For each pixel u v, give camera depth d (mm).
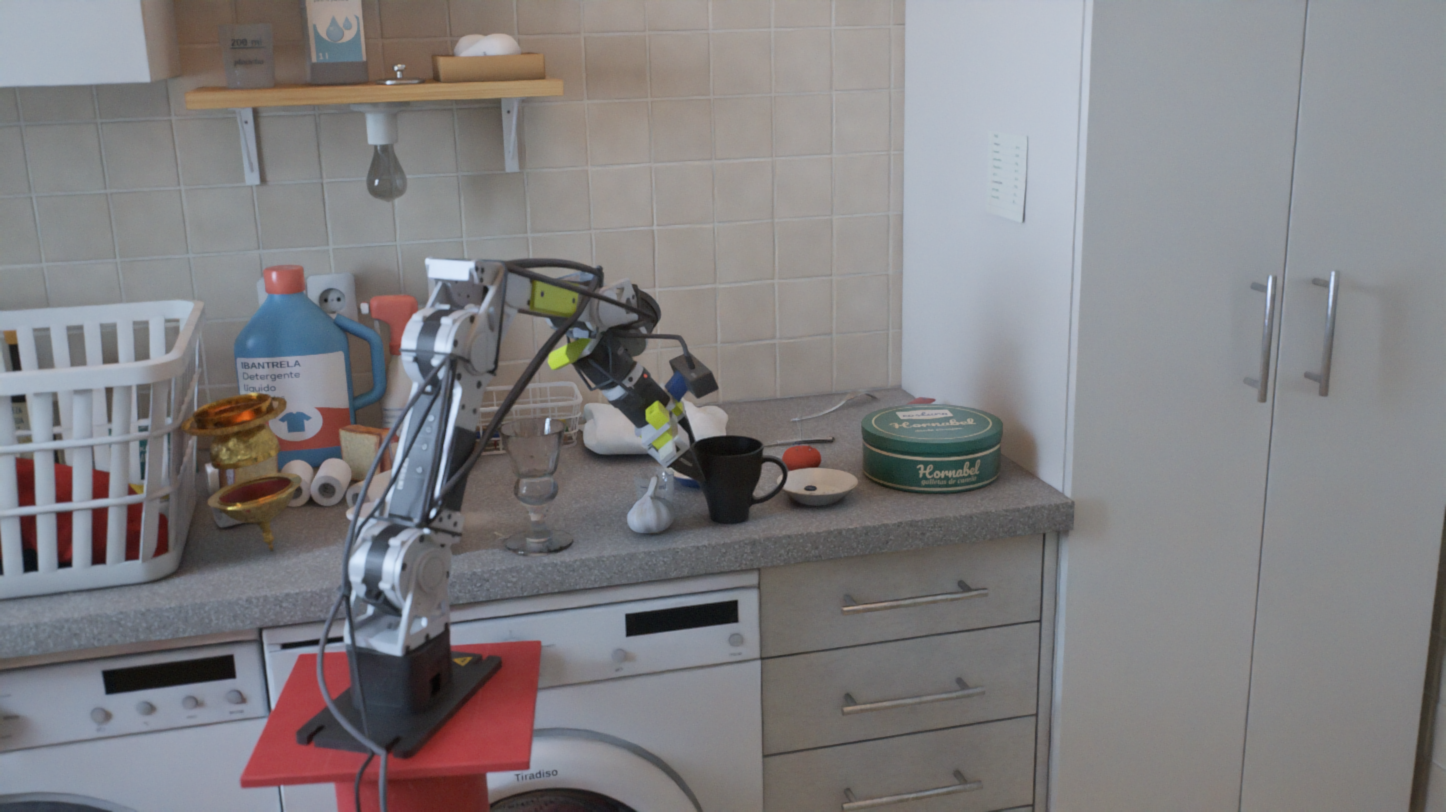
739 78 2204
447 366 1392
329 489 1910
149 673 1622
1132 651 1936
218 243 2073
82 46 1672
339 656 1557
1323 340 1884
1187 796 2025
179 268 2068
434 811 1406
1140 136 1740
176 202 2044
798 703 1847
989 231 2010
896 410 2001
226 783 1684
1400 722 2090
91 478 1568
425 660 1398
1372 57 1793
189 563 1690
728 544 1719
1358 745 2081
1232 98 1759
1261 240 1821
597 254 2219
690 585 1741
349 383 2047
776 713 1843
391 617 1445
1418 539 2011
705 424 2047
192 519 1843
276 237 2091
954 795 1947
